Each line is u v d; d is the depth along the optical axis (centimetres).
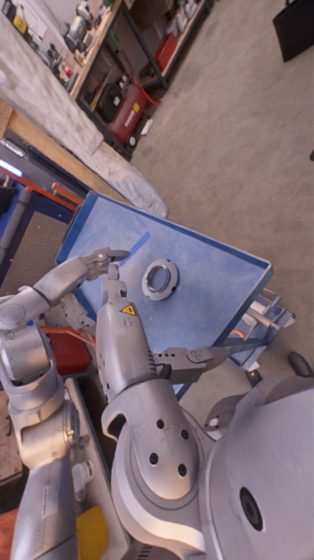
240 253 26.3
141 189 112.4
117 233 54.4
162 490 8.1
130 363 13.1
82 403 141.4
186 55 225.1
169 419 10.3
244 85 153.2
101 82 195.5
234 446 5.8
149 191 114.7
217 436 43.4
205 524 6.9
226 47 180.3
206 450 10.0
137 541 17.9
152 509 7.7
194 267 34.2
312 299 90.9
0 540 65.7
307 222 100.3
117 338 13.8
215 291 30.4
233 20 183.9
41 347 21.2
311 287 92.3
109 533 96.0
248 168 131.7
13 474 88.0
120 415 14.0
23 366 20.0
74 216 72.2
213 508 6.8
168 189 182.6
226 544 5.9
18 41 51.4
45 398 22.6
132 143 243.4
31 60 54.2
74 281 25.9
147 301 39.7
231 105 156.9
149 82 239.0
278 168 117.8
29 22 181.2
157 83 228.4
